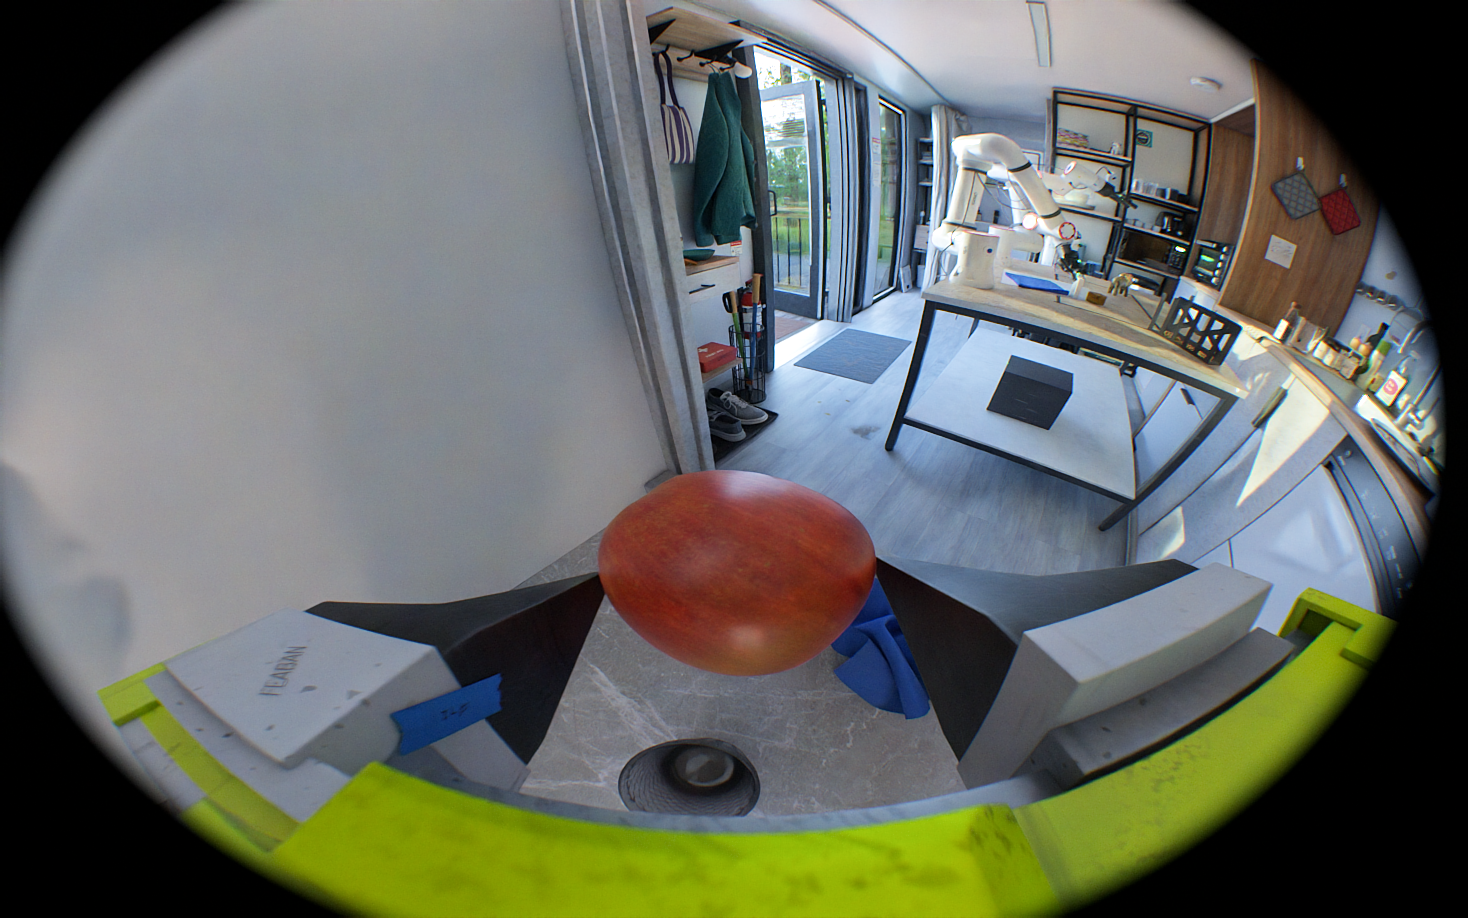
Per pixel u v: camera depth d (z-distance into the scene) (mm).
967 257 973
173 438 107
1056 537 999
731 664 66
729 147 948
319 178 111
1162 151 841
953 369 1566
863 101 1562
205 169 60
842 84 1324
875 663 245
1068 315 814
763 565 69
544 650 61
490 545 327
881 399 1770
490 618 53
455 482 275
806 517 80
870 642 249
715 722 243
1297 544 211
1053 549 964
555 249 245
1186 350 617
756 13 675
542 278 251
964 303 904
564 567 397
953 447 1440
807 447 1525
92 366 55
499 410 279
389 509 238
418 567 273
